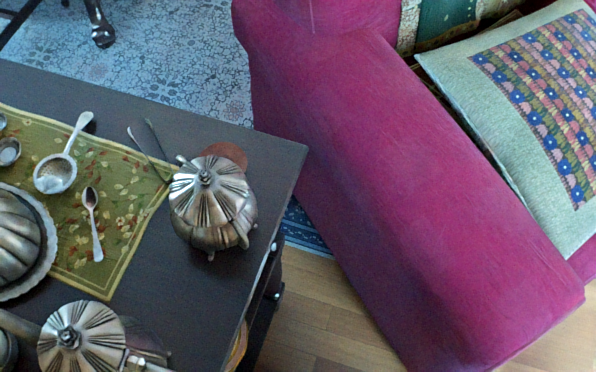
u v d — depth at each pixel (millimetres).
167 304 635
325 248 1443
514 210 851
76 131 726
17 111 762
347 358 1311
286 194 710
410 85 960
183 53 1753
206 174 572
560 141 891
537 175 890
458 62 966
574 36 984
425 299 856
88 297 634
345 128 921
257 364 1297
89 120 740
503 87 930
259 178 720
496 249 810
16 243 605
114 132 748
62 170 716
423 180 864
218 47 1768
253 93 1346
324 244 1448
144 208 693
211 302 638
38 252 641
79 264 654
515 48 969
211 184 585
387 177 875
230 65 1732
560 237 873
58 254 659
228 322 627
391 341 1243
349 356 1313
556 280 792
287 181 719
